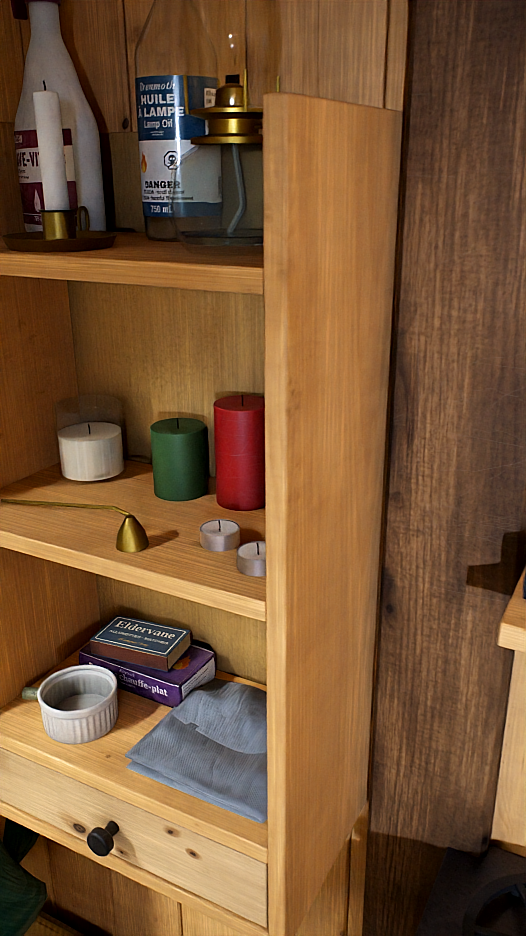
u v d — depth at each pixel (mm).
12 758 900
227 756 850
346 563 746
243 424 778
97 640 965
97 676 936
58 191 669
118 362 918
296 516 619
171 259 596
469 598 773
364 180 628
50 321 903
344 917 1055
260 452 796
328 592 715
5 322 843
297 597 650
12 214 827
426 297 695
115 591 1049
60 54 732
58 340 919
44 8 720
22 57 853
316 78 708
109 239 679
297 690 686
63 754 862
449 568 773
